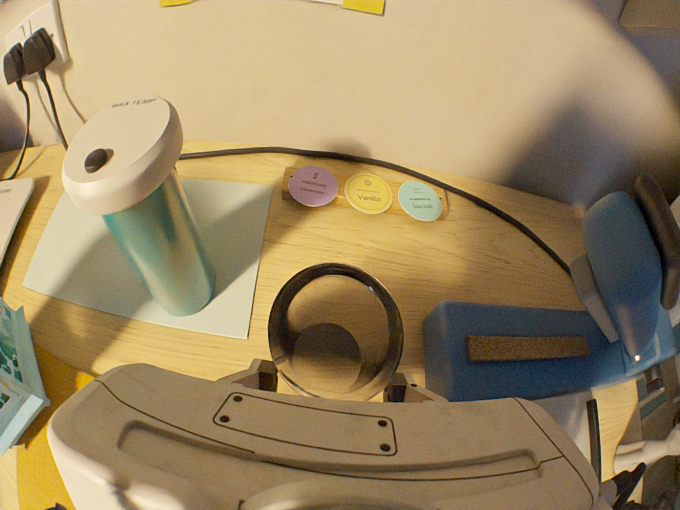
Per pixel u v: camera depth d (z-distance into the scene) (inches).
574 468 2.52
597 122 10.63
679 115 8.05
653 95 8.14
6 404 3.52
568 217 13.78
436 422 3.97
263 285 9.13
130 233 4.94
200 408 3.57
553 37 8.14
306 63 10.29
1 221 7.22
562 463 2.70
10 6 3.70
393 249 10.61
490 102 11.08
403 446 3.43
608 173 13.02
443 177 13.15
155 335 7.66
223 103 11.52
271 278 9.30
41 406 4.90
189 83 10.57
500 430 3.68
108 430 2.48
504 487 2.65
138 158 3.93
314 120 12.38
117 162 3.83
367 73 10.59
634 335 4.29
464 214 12.15
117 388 3.29
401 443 3.49
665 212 2.61
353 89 11.18
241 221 10.13
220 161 11.55
